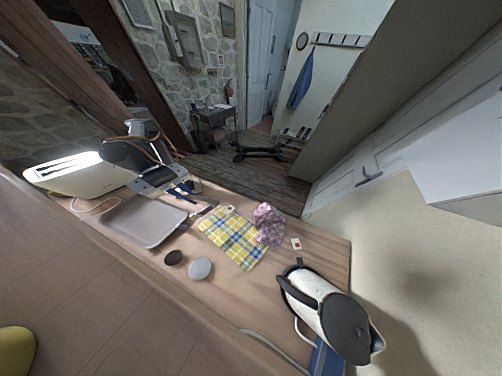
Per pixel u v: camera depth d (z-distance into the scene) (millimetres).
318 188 1488
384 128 866
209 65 1573
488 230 247
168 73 1261
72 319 90
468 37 557
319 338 332
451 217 305
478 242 249
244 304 377
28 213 137
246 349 88
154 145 492
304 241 524
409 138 596
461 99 475
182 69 1346
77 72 542
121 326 89
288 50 2754
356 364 201
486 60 467
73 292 99
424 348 235
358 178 797
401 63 687
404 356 250
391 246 390
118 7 843
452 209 248
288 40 2671
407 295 296
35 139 846
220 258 454
